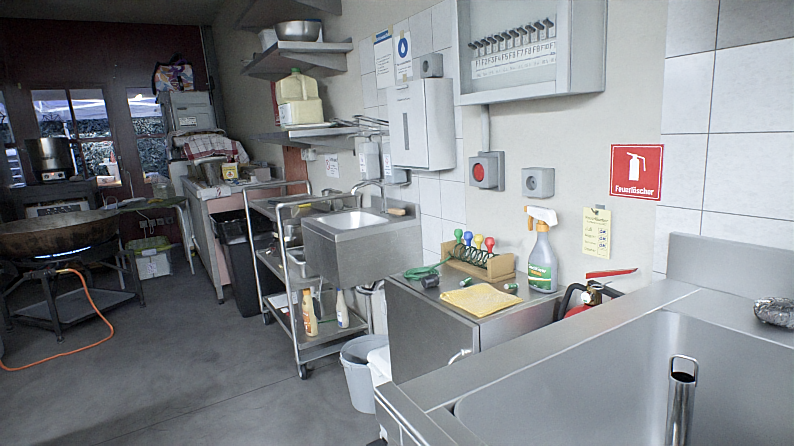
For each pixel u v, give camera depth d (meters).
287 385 2.230
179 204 4.841
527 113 1.206
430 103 1.430
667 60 0.869
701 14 0.805
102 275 4.391
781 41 0.713
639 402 0.798
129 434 1.941
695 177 0.861
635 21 0.911
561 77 0.937
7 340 3.017
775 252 0.752
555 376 0.669
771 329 0.688
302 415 1.984
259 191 3.403
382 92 1.894
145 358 2.620
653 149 0.920
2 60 4.386
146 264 4.088
